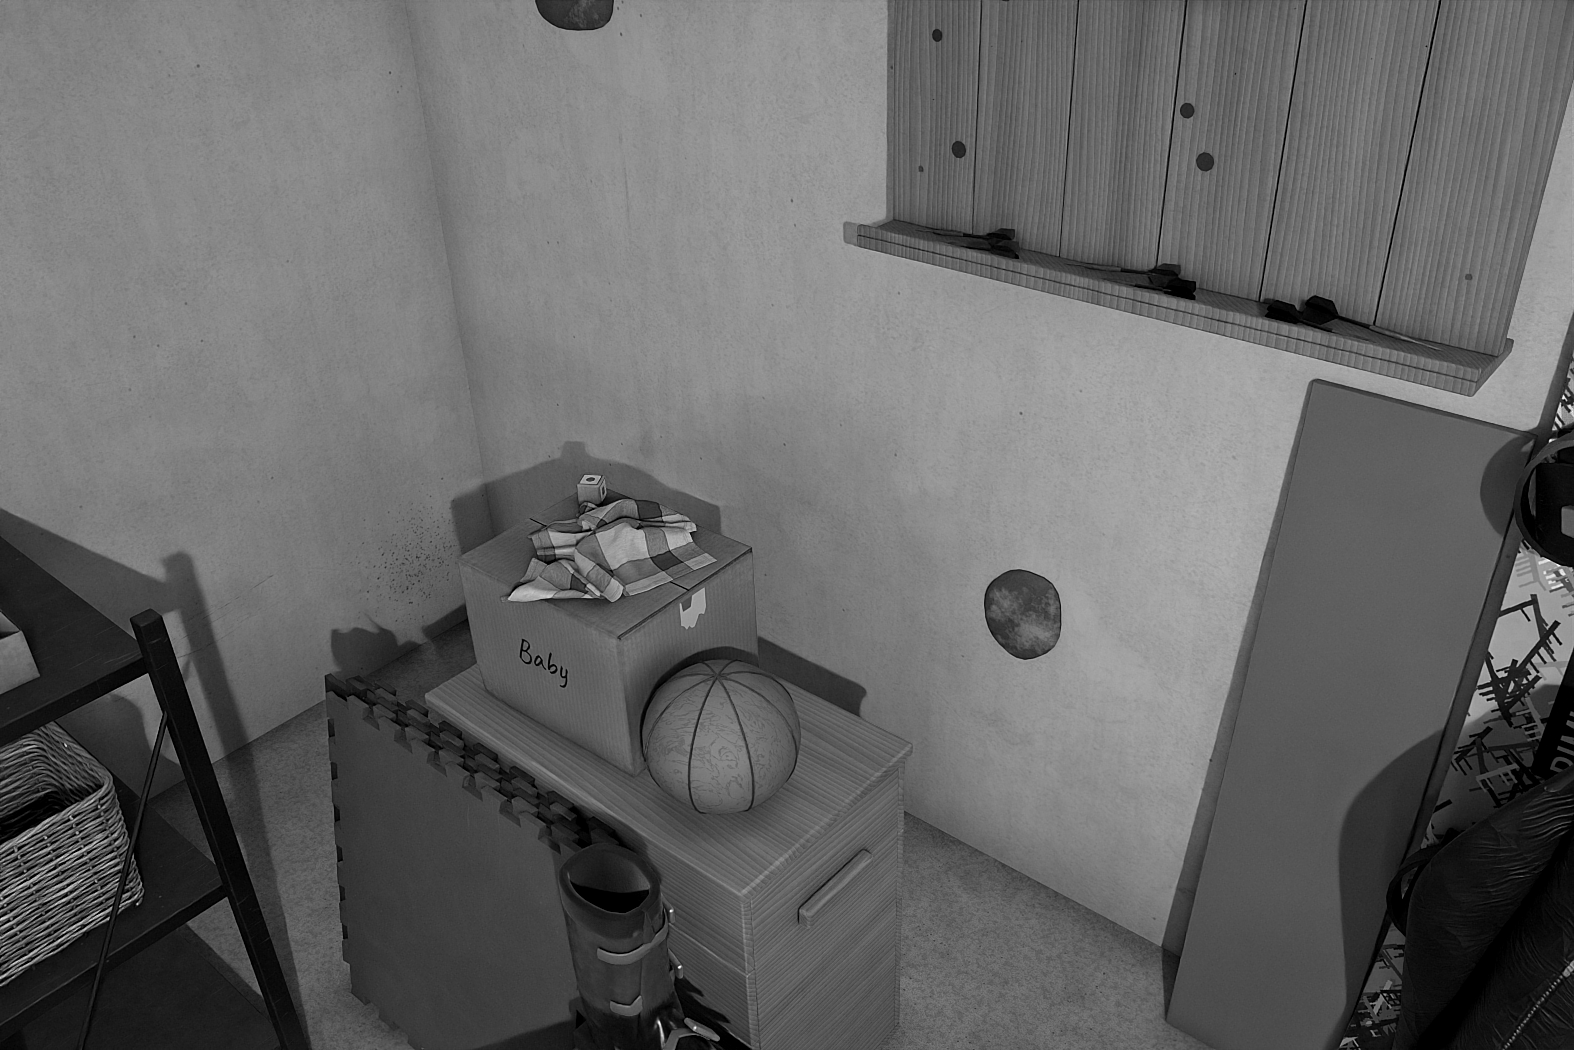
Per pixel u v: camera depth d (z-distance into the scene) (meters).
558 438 2.813
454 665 3.018
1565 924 1.279
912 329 2.053
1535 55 1.296
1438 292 1.452
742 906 1.584
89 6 2.110
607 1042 1.523
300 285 2.560
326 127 2.497
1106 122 1.626
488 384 2.904
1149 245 1.657
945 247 1.762
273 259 2.499
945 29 1.720
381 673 3.000
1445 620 1.627
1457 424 1.545
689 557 1.763
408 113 2.624
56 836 1.673
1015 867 2.423
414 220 2.714
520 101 2.438
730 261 2.253
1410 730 1.701
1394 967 1.776
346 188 2.570
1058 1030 2.120
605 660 1.652
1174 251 1.640
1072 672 2.132
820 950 1.781
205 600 2.615
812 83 1.981
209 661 2.666
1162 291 1.635
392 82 2.575
